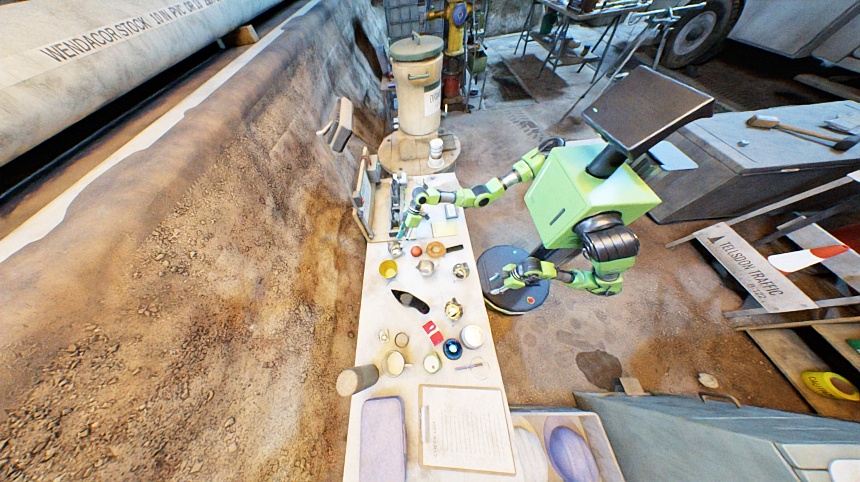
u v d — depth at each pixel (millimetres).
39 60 649
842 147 1207
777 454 502
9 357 431
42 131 668
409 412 723
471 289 938
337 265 1578
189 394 707
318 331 1246
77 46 725
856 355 967
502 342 1435
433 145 1434
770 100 2551
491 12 4728
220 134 937
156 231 684
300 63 1703
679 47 3122
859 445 481
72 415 501
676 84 409
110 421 548
